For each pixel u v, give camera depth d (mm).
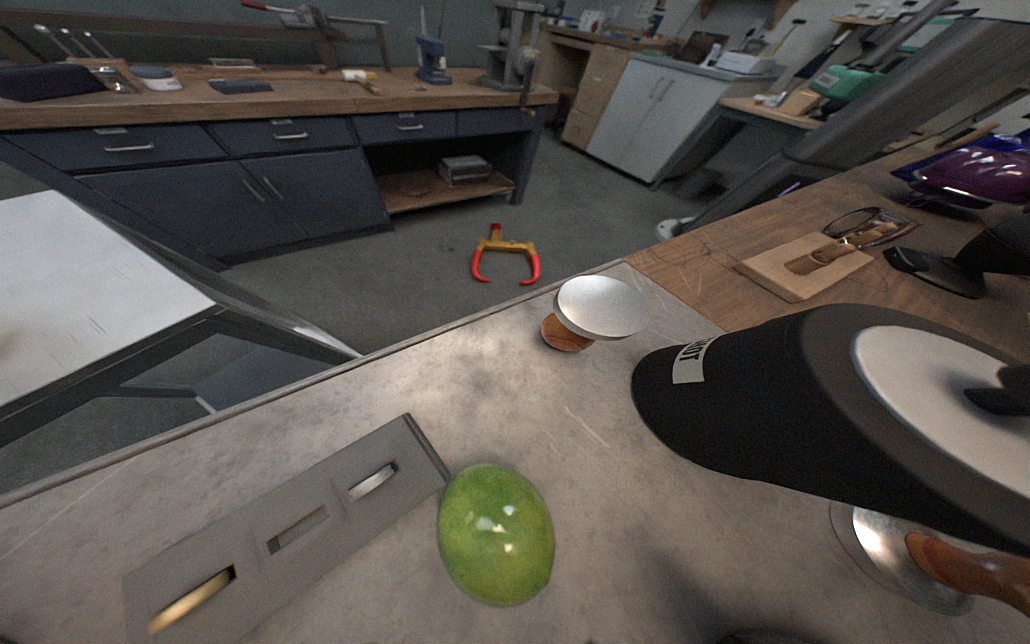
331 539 112
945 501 70
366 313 1157
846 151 972
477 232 1618
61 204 352
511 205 1862
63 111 618
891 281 314
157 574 102
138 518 126
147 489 132
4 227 316
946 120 1336
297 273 1267
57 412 234
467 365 192
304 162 978
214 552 106
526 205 1882
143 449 141
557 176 2240
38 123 617
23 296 261
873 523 142
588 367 201
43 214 337
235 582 101
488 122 1184
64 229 324
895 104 834
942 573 123
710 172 2064
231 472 140
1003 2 1111
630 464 161
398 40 1139
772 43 1638
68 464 736
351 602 115
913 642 123
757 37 1671
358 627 111
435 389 179
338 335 1074
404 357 192
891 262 336
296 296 1180
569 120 2465
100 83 677
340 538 113
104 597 110
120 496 130
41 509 124
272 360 759
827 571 137
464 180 1608
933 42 753
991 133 1045
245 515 115
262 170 938
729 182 2177
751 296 272
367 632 110
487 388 183
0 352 225
